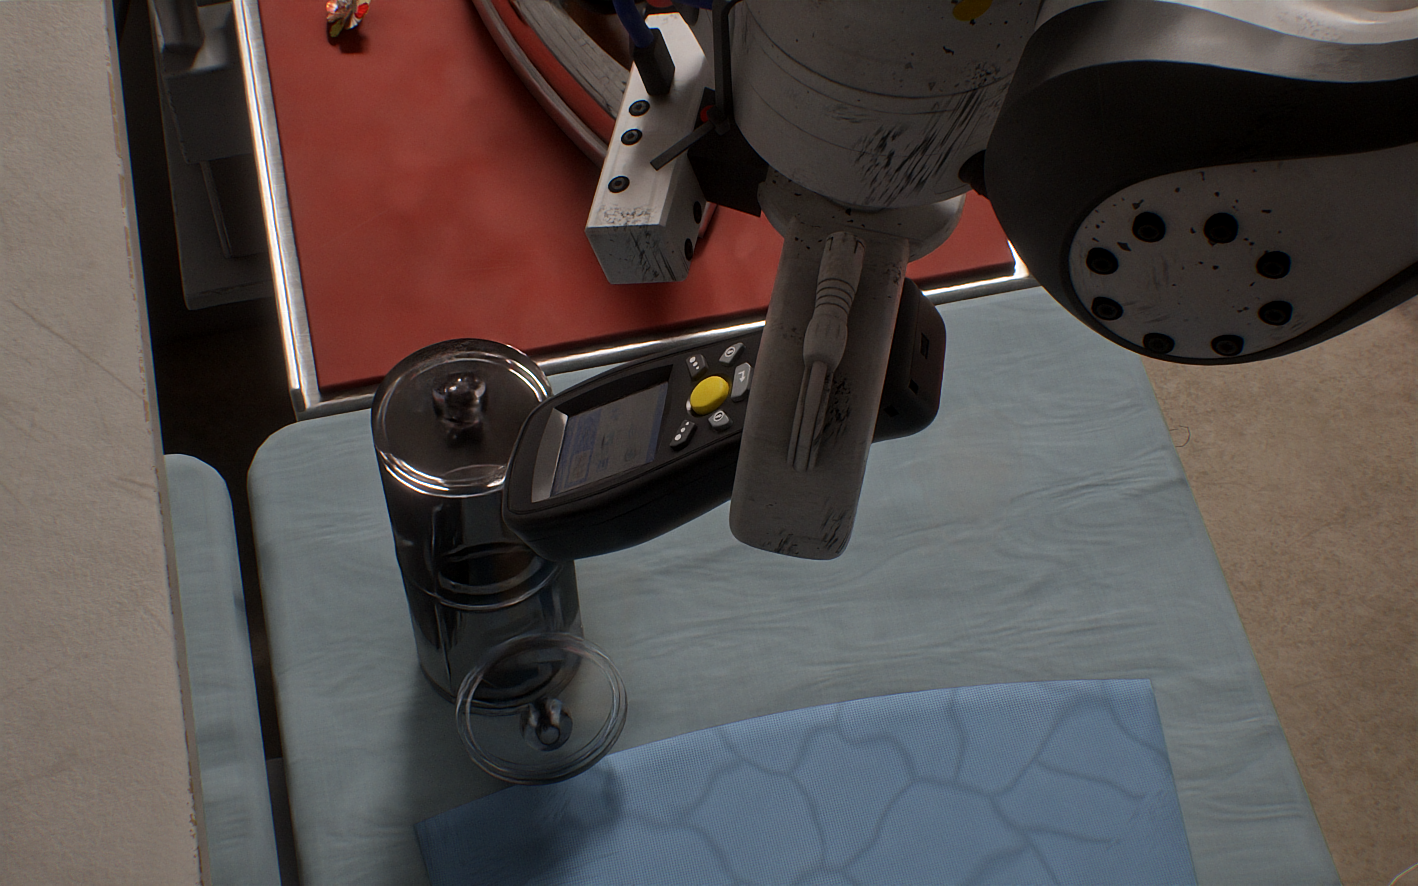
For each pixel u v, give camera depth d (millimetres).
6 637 641
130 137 2252
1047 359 1280
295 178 1383
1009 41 723
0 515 661
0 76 746
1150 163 607
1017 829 1137
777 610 1204
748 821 1143
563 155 1387
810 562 1218
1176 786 1148
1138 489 1236
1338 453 2364
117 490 664
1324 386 2406
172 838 609
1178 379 2415
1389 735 2201
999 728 1166
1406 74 588
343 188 1378
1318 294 624
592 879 1129
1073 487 1238
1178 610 1198
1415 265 620
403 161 1387
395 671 1191
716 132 811
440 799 1154
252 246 1726
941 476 1243
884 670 1184
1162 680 1178
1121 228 618
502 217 1364
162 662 635
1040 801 1145
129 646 638
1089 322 647
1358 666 2239
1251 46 603
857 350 766
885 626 1197
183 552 1031
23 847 608
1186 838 1133
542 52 1381
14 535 657
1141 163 608
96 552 654
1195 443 2374
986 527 1226
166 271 2392
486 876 1132
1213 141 601
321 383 1306
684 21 794
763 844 1137
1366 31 601
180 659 642
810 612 1203
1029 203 634
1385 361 2420
